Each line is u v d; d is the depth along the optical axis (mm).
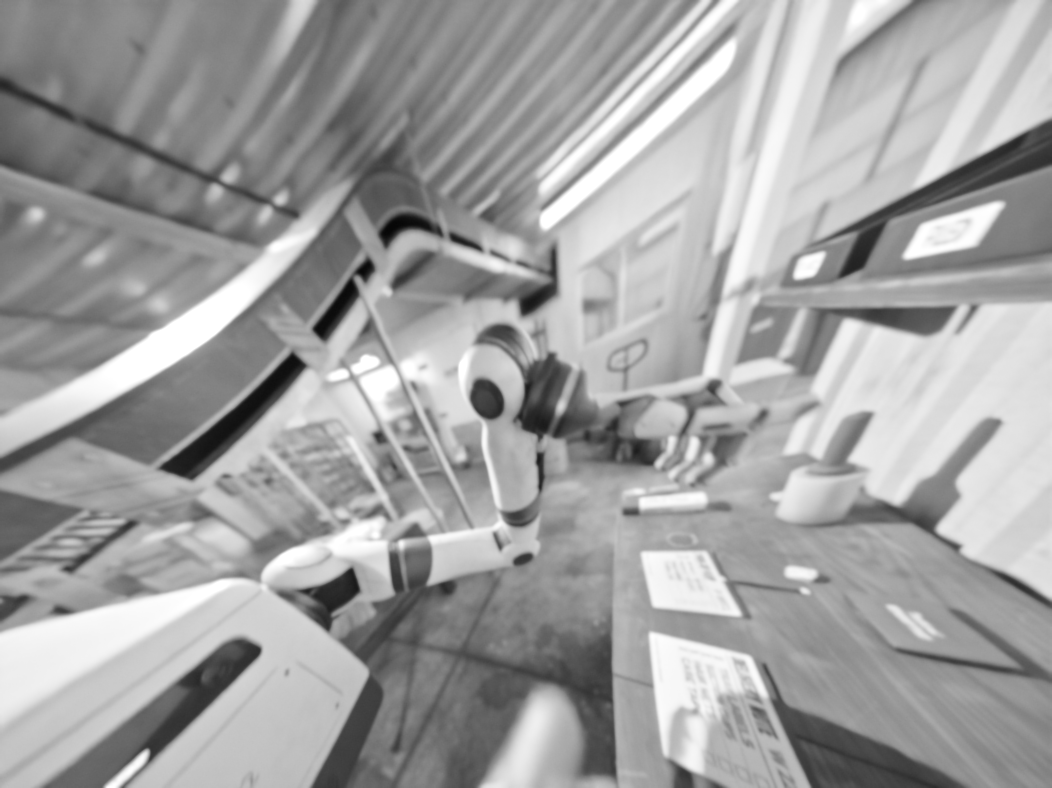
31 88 1337
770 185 1957
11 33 1196
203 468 859
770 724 448
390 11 1300
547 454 3697
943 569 590
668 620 599
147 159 1571
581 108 2106
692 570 684
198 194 1749
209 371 877
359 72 1400
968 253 340
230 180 1698
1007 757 417
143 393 788
